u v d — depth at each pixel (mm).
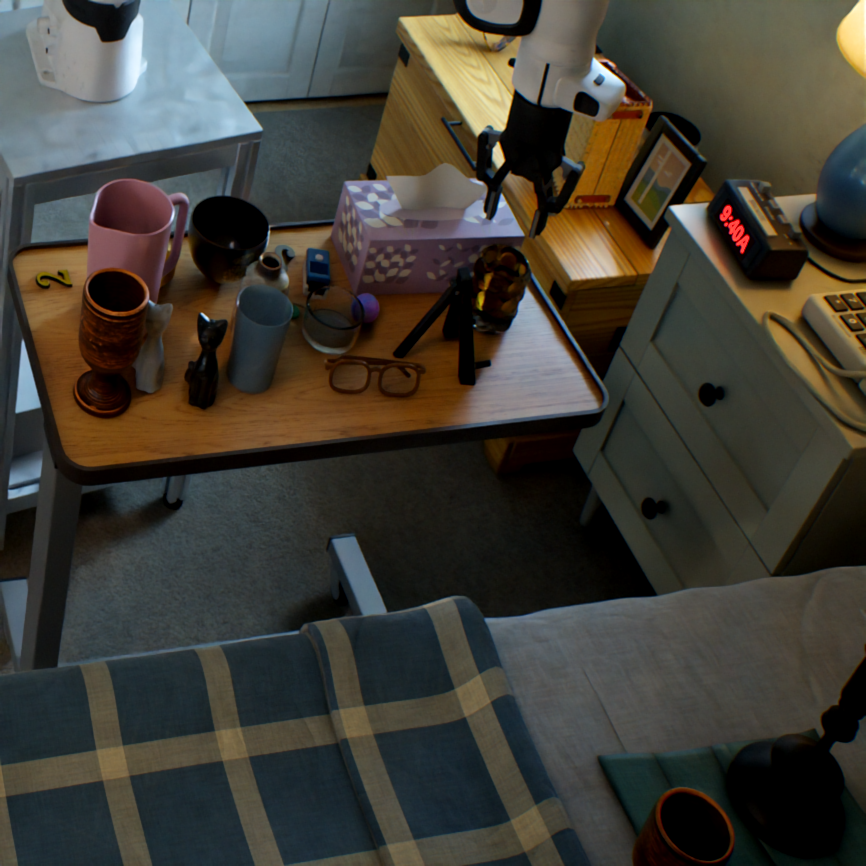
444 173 1899
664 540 2397
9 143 2055
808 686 1755
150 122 2119
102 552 2569
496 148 2692
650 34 2952
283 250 1958
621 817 1610
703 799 1451
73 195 2069
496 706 1639
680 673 1748
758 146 2667
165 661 1687
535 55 1645
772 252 2141
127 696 1642
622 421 2488
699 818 1467
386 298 1912
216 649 1709
